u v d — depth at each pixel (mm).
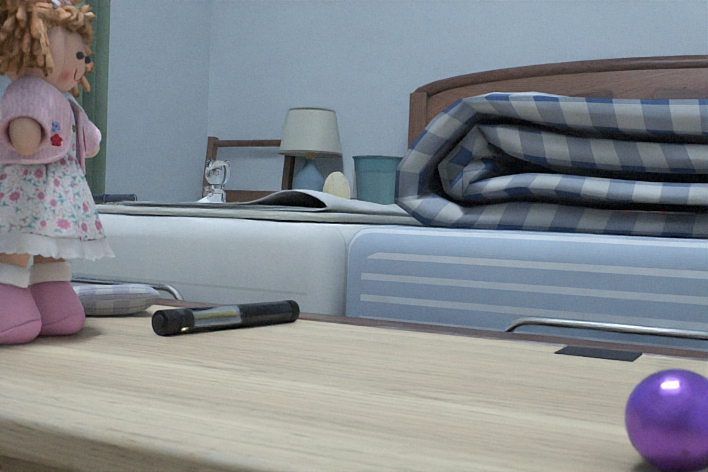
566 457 368
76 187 652
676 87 2610
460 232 915
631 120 886
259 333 722
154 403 441
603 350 693
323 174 3242
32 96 606
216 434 384
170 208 1155
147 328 726
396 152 3103
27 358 558
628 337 820
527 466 352
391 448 372
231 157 3437
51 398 443
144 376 513
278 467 341
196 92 3419
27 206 609
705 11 2626
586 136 949
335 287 988
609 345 771
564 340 793
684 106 856
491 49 2939
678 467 340
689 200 842
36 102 605
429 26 3045
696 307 793
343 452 362
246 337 695
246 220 1084
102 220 1141
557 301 852
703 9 2628
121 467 376
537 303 861
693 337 778
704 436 332
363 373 552
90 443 384
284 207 1119
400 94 3096
